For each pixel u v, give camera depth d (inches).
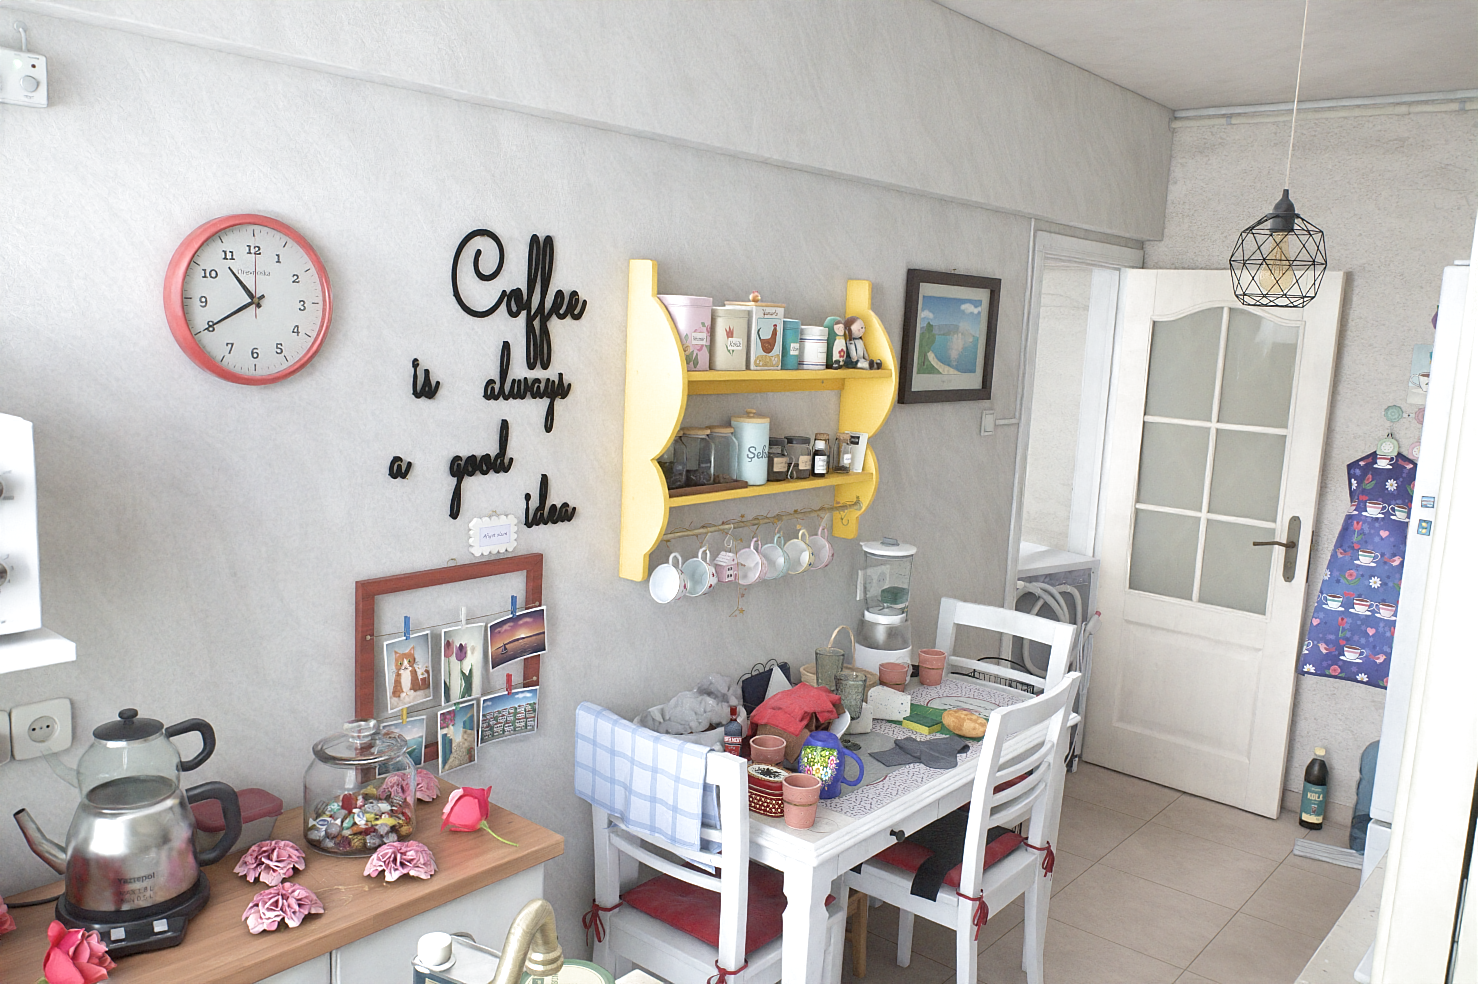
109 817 63.13
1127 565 182.15
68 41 64.38
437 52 78.59
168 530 72.22
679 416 96.99
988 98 134.27
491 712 92.68
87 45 65.13
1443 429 95.51
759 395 114.66
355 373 80.63
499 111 86.84
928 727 113.20
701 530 105.38
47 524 66.87
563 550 97.61
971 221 141.18
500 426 90.52
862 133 116.56
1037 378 219.47
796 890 90.05
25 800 67.93
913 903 108.88
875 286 127.43
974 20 129.76
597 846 99.54
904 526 138.74
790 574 122.54
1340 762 169.65
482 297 87.91
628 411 100.45
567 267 93.85
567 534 97.71
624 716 106.00
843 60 112.63
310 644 80.76
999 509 156.80
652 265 97.29
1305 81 152.29
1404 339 159.83
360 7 73.92
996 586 159.15
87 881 62.91
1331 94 159.45
